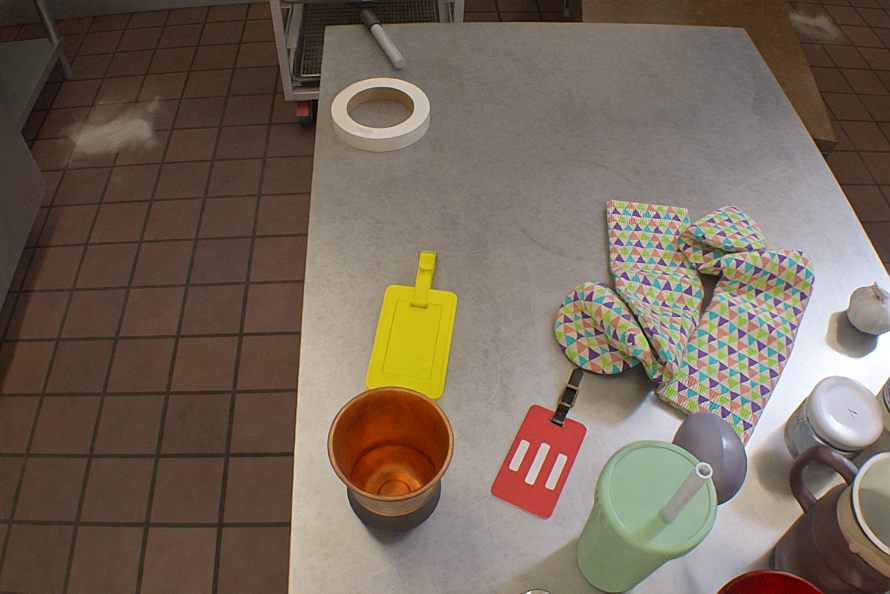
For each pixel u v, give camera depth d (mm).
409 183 752
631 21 1792
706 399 585
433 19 2215
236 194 2014
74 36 2560
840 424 512
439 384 599
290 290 1803
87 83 2364
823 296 663
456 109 829
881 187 2066
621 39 929
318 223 716
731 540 517
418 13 2205
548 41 922
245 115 2234
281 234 1919
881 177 2095
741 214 694
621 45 920
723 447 502
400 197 739
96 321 1739
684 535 395
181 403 1601
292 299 1785
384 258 688
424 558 513
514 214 725
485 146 789
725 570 503
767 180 763
